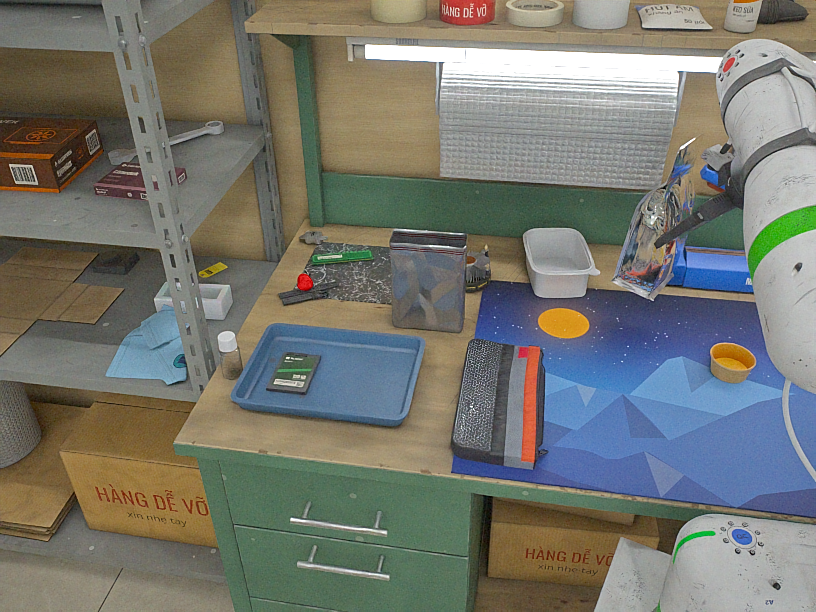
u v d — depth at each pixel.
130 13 1.097
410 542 1.284
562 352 1.388
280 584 1.425
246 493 1.288
